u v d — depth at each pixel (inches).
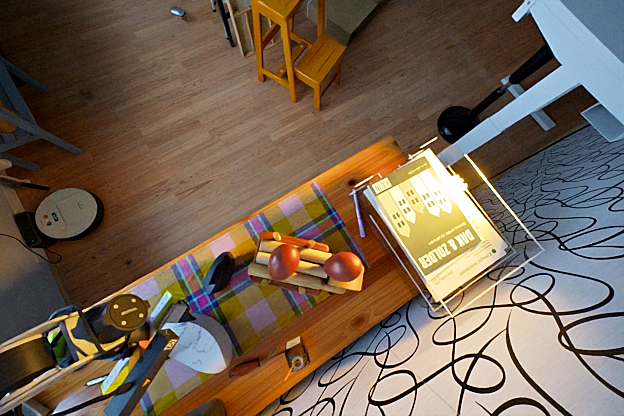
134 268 59.41
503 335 15.55
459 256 20.82
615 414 9.62
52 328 13.32
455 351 16.53
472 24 82.76
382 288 25.27
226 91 71.69
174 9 75.41
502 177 69.45
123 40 72.91
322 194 27.04
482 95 77.10
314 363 23.32
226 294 24.12
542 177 45.41
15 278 51.04
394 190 21.45
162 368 22.41
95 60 70.87
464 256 21.22
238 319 23.69
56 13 73.09
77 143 65.30
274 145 68.93
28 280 52.86
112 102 68.50
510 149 73.50
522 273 20.55
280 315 24.02
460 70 78.66
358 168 28.04
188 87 71.14
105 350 13.65
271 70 74.27
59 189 62.42
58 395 21.65
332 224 26.37
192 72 72.30
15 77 65.88
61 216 57.81
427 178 21.91
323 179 27.47
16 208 59.28
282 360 23.19
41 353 12.46
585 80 28.04
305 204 26.66
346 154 69.76
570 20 26.74
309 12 77.46
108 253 59.80
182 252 60.95
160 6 76.32
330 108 72.72
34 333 12.51
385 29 80.37
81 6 74.20
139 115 68.21
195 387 22.24
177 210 63.15
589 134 58.65
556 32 28.07
